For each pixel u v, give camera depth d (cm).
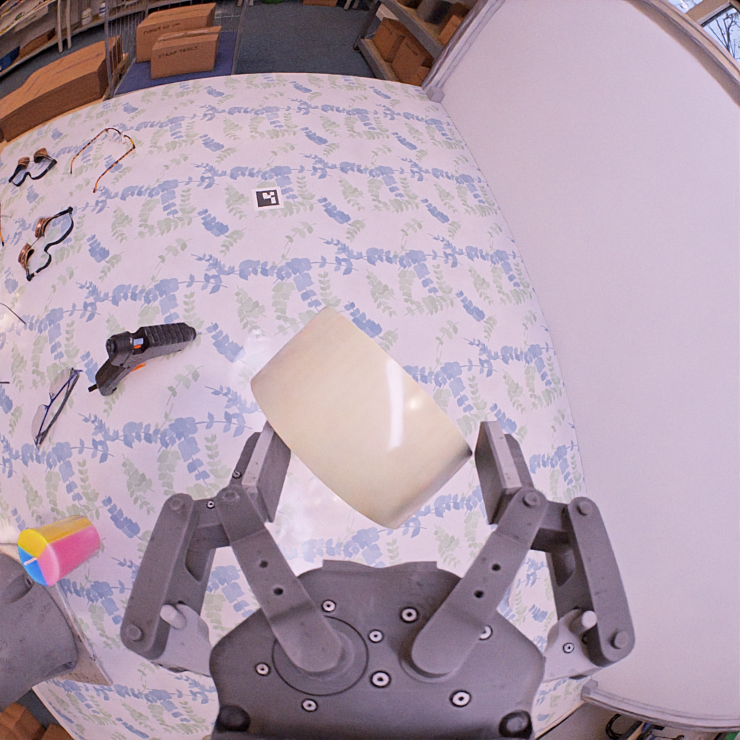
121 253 45.8
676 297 41.1
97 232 44.6
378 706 5.1
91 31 115.1
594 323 59.2
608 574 7.2
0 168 34.7
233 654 6.1
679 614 37.3
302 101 64.7
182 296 48.3
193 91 56.3
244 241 53.3
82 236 43.4
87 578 33.5
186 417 45.2
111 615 33.2
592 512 9.2
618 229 48.6
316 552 46.9
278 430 12.3
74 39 106.9
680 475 43.4
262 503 11.5
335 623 7.1
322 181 60.8
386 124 70.6
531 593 56.6
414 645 5.9
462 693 5.2
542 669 5.5
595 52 33.8
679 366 42.8
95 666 27.0
